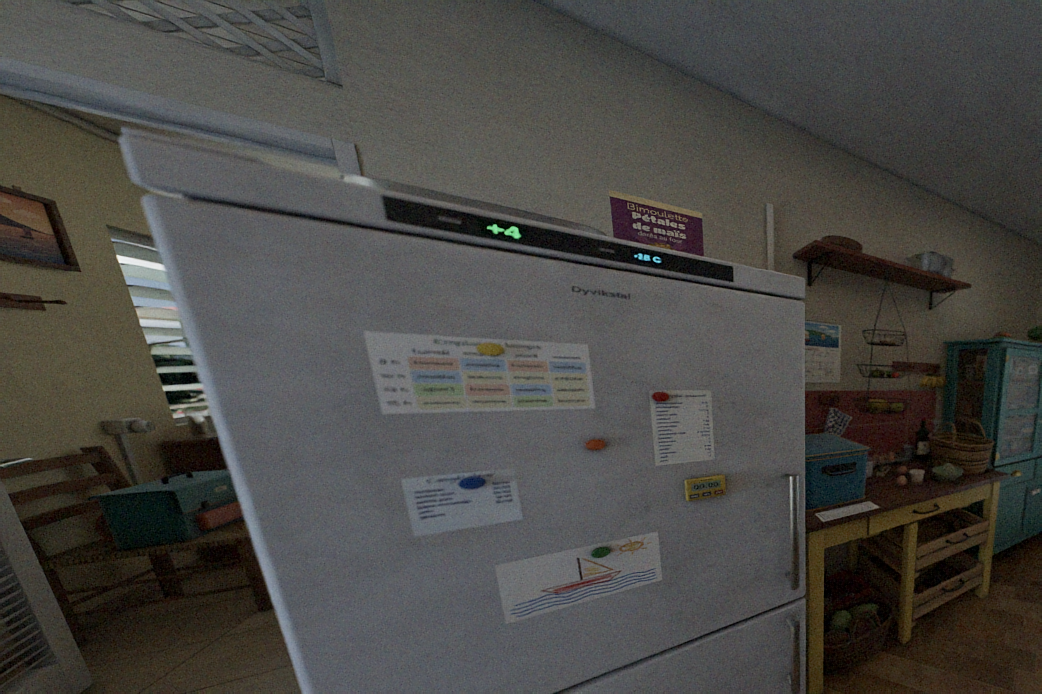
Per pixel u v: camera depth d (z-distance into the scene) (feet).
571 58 3.177
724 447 2.560
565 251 1.882
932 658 4.654
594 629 2.262
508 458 1.885
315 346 1.475
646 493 2.308
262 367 1.410
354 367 1.542
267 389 1.425
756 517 2.804
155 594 5.203
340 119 2.543
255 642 4.446
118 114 2.216
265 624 4.737
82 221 4.873
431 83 2.751
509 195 3.093
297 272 1.421
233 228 1.326
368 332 1.548
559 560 2.091
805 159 4.578
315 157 2.643
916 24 3.048
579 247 1.913
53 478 4.416
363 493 1.615
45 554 4.094
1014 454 7.017
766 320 2.586
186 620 4.747
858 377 5.672
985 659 4.681
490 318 1.759
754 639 2.983
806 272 4.847
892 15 2.979
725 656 2.848
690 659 2.677
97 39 2.038
